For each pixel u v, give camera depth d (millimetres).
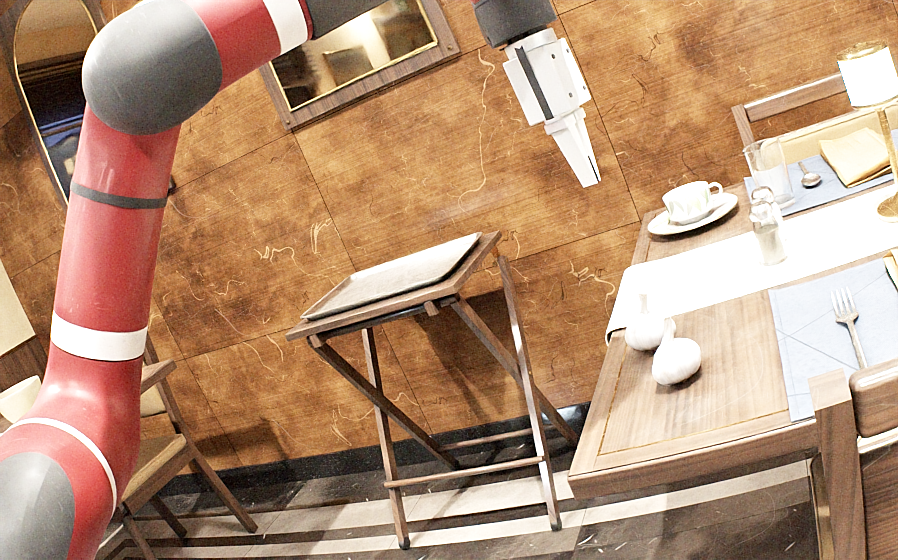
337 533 2253
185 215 2540
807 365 661
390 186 2222
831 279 805
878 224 881
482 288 2226
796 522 1393
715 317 873
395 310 1733
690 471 636
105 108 532
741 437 611
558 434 2286
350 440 2612
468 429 2398
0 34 2588
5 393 2057
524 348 1935
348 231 2324
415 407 2460
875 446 441
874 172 1038
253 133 2330
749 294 888
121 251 693
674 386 760
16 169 2813
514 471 2201
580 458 708
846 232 913
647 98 1873
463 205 2159
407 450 2518
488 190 2117
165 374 2046
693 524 1579
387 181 2220
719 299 914
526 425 2316
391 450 2096
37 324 3087
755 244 1037
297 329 1877
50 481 545
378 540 2118
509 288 1972
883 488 440
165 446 2246
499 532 1912
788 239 993
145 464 2145
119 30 522
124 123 545
